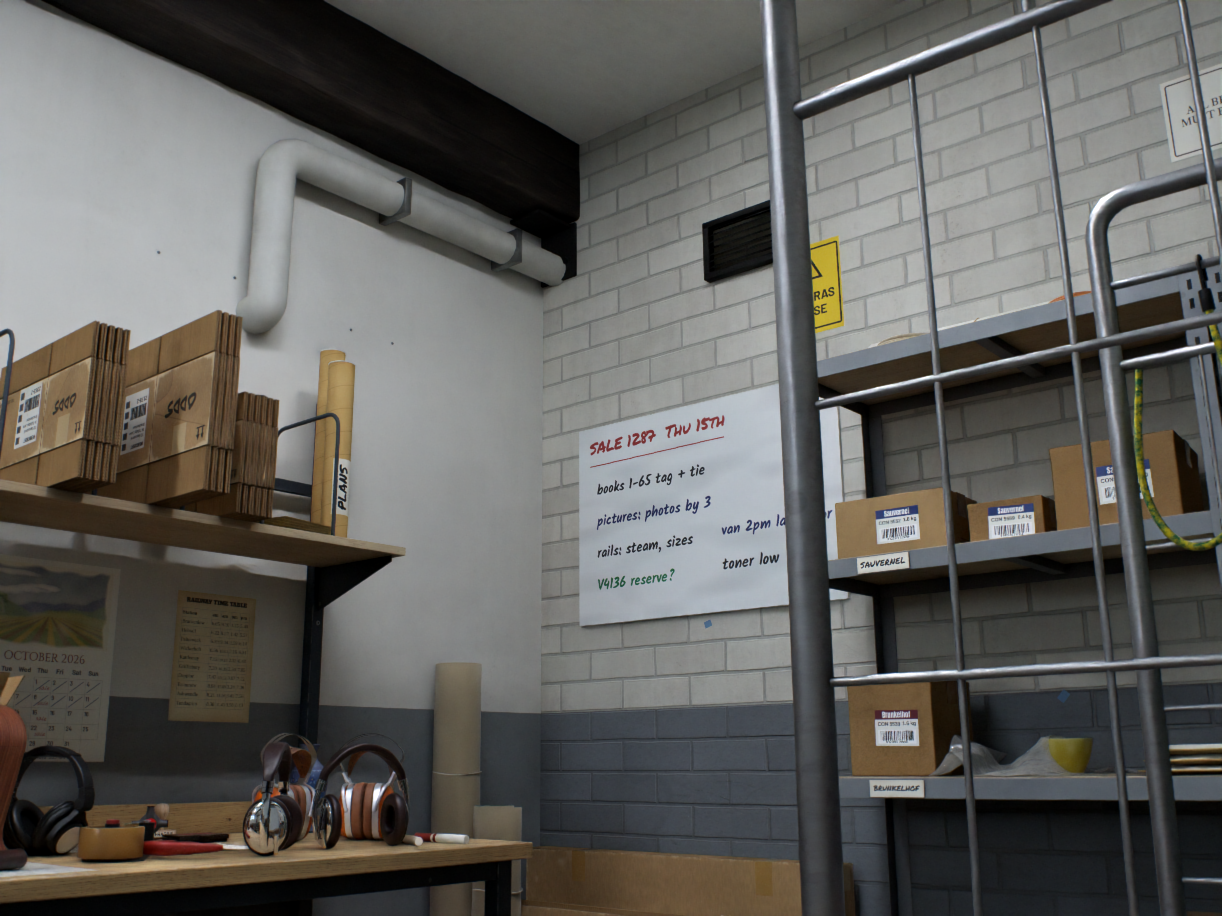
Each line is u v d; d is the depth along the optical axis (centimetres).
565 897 320.5
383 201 328.6
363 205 328.9
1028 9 64.3
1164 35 267.3
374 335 330.2
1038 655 260.6
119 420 217.5
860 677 63.6
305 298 313.8
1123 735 245.5
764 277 330.5
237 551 274.2
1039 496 240.3
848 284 311.7
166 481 229.4
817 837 62.5
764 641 308.2
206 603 276.1
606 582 346.0
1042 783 218.0
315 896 203.6
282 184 300.4
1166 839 110.1
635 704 332.2
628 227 369.1
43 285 258.6
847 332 309.2
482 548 348.3
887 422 296.5
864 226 311.8
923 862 268.8
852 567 252.8
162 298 280.9
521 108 368.9
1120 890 240.0
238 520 247.7
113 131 278.0
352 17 321.6
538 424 376.4
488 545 350.4
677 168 360.1
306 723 287.1
